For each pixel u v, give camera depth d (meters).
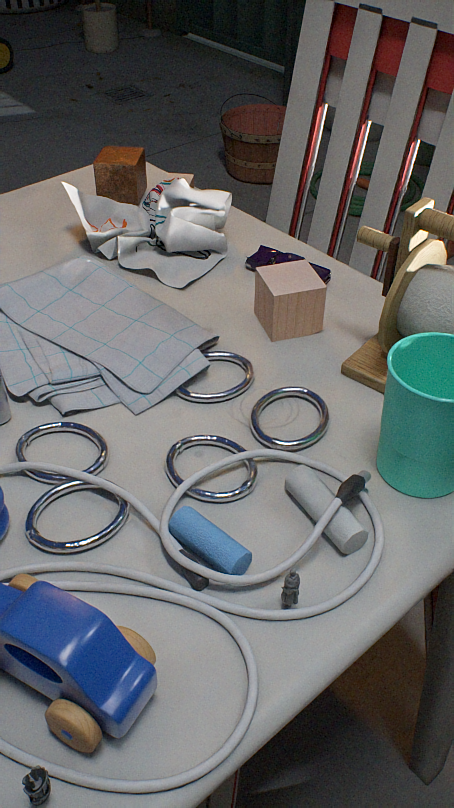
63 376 0.627
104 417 0.615
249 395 0.636
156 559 0.508
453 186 0.774
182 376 0.636
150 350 0.652
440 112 0.782
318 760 1.099
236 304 0.740
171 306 0.737
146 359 0.646
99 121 2.965
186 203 0.804
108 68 3.451
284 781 1.076
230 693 0.436
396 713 1.153
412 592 0.492
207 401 0.625
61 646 0.389
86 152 2.738
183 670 0.447
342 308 0.735
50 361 0.646
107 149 0.895
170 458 0.568
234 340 0.695
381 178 0.835
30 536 0.512
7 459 0.578
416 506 0.544
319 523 0.497
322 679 0.448
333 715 1.150
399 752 1.108
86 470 0.559
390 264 0.613
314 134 0.906
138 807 0.389
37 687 0.419
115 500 0.547
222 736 0.417
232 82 3.314
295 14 2.716
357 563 0.506
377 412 0.620
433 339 0.539
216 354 0.667
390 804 1.054
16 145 2.784
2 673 0.445
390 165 0.822
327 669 0.451
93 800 0.391
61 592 0.415
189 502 0.546
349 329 0.709
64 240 0.834
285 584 0.464
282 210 0.961
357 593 0.488
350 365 0.648
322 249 0.928
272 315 0.675
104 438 0.587
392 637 1.251
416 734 1.020
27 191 0.925
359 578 0.489
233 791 0.861
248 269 0.789
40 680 0.409
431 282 0.584
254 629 0.468
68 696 0.402
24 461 0.565
